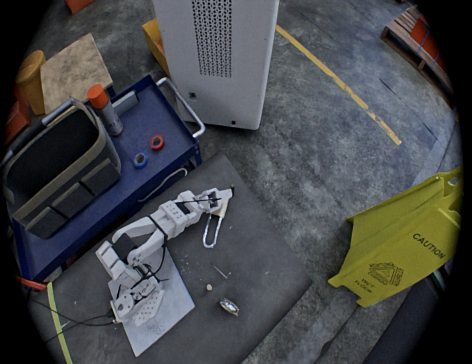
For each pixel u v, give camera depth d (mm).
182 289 518
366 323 1145
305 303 1201
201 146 1632
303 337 1128
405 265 812
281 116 1758
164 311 496
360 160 1596
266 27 1005
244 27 1021
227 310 471
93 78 1407
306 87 1901
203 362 466
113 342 477
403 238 749
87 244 904
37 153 692
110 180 754
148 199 1089
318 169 1560
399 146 1659
